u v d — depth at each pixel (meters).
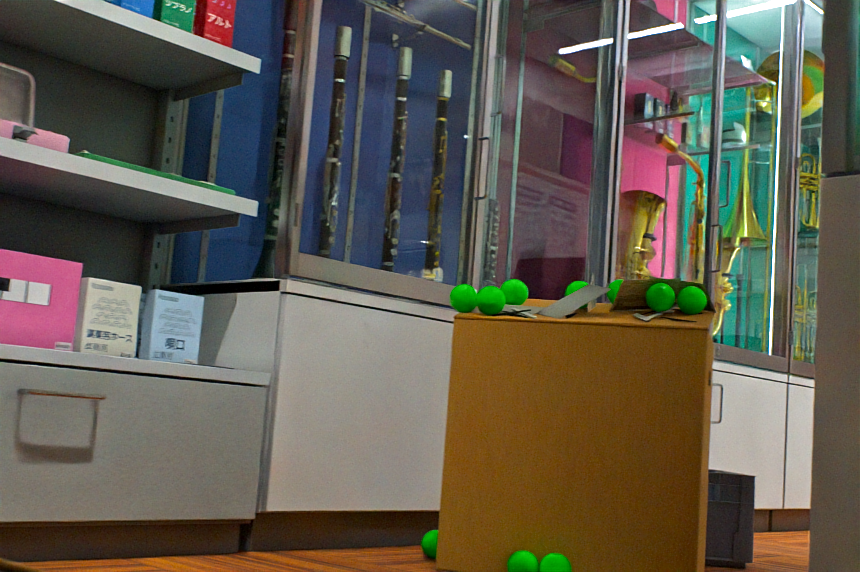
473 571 2.116
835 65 1.059
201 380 2.178
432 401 2.536
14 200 2.308
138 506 1.961
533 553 2.088
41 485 1.828
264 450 2.201
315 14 2.305
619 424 2.076
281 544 2.259
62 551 1.895
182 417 2.035
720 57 3.596
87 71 2.441
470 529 2.129
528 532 2.096
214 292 2.397
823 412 1.018
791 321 3.925
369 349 2.394
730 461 3.567
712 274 3.504
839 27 1.061
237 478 2.122
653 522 2.032
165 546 2.046
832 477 1.003
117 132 2.492
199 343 2.409
